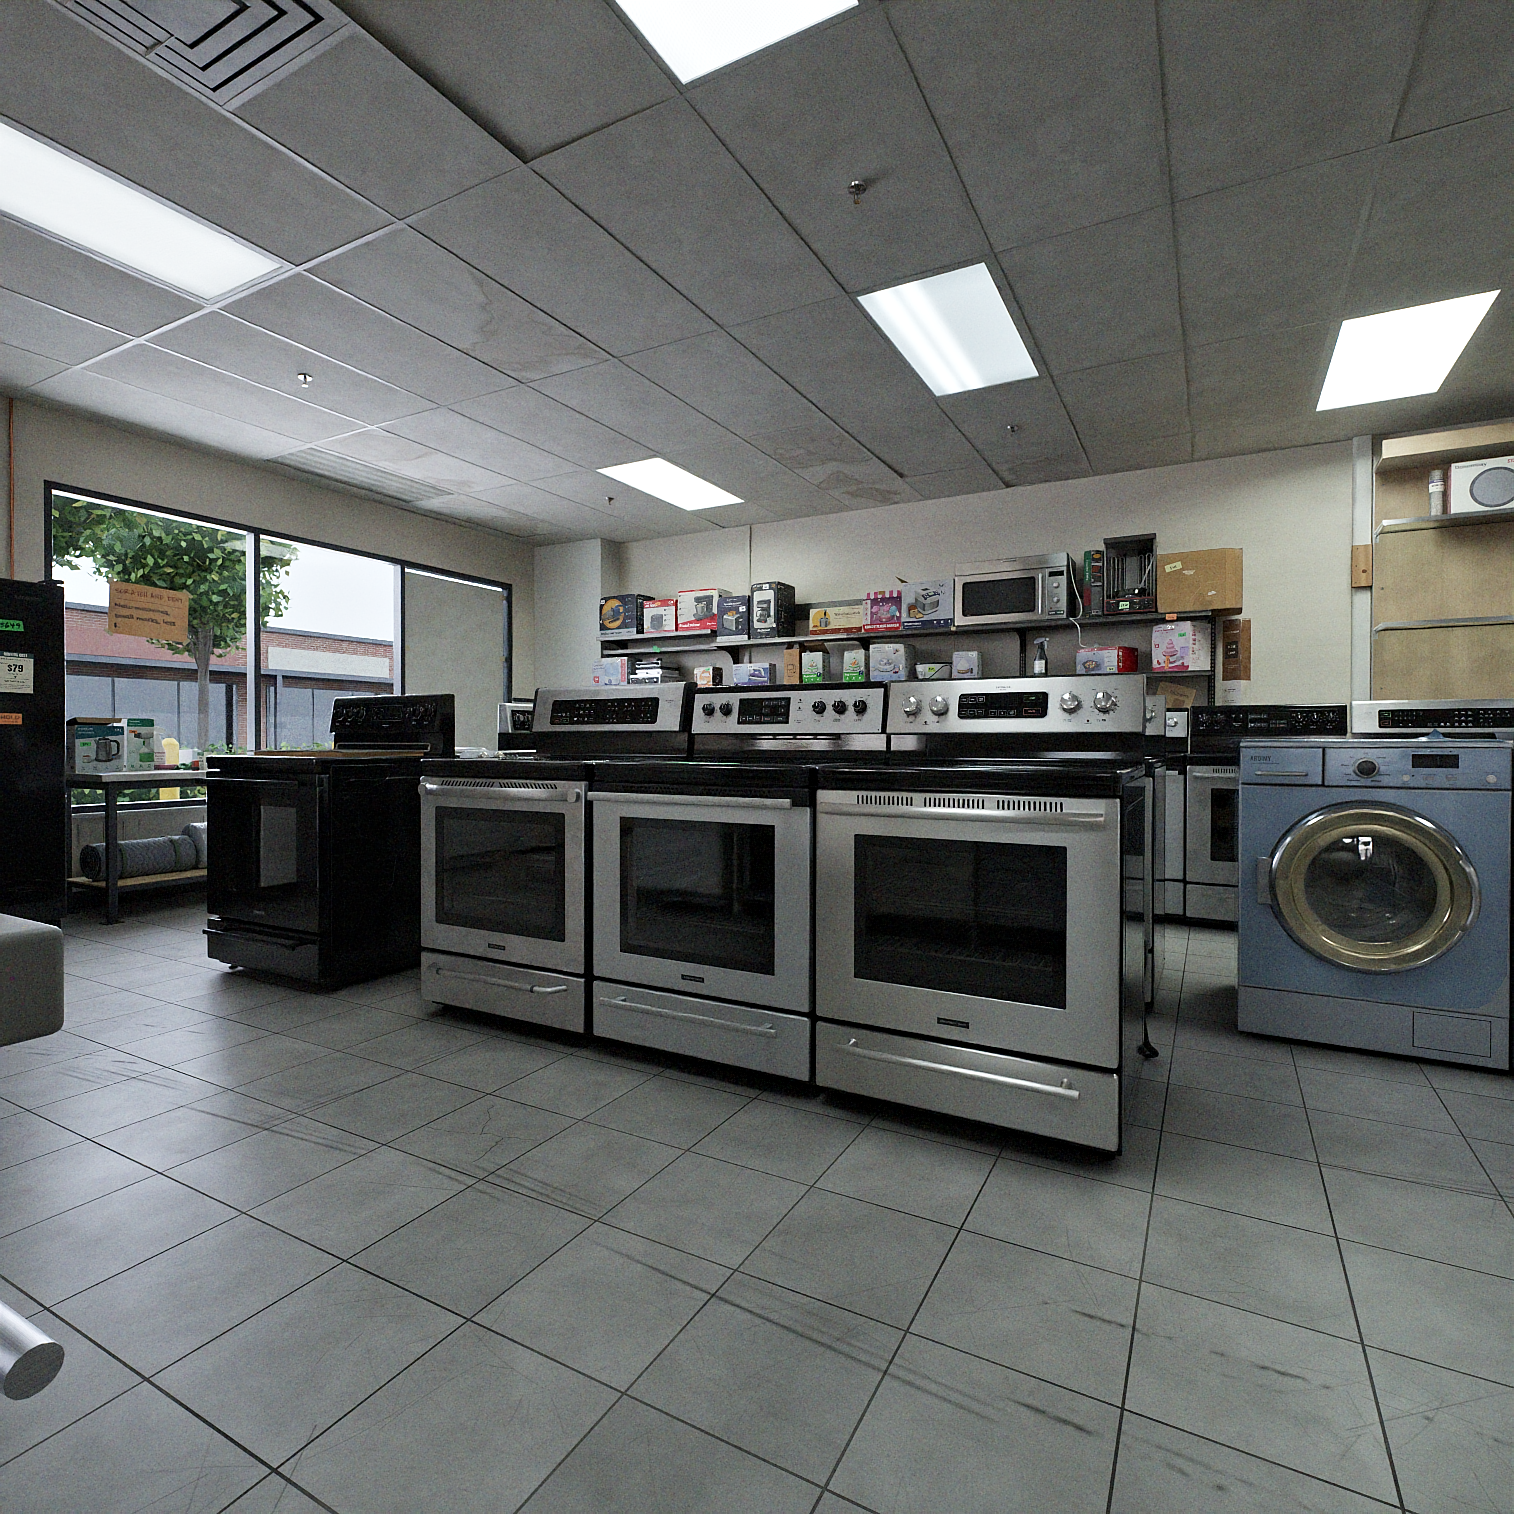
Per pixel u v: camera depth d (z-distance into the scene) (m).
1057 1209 1.737
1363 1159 1.947
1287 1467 1.121
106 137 2.578
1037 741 2.501
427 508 6.693
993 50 2.247
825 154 2.647
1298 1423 1.194
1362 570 5.039
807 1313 1.420
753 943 2.845
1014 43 2.225
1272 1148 1.999
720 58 2.285
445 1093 2.303
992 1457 1.136
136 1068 2.477
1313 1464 1.126
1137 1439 1.166
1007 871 2.476
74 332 3.812
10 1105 2.226
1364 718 4.417
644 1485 1.092
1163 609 5.262
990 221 2.985
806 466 5.657
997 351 3.999
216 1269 1.537
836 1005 2.189
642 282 3.387
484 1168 1.900
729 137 2.572
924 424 4.908
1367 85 2.367
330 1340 1.356
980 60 2.280
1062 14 2.136
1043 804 1.930
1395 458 4.741
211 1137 2.047
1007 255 3.194
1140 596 5.493
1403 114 2.478
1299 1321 1.403
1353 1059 2.559
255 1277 1.514
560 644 7.873
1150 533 5.310
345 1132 2.074
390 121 2.508
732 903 2.777
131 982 3.354
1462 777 2.457
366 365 4.138
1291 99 2.418
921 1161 1.934
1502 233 3.055
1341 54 2.260
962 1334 1.371
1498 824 2.423
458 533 7.223
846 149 2.624
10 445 4.529
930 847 2.064
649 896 2.747
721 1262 1.559
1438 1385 1.265
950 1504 1.066
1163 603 5.258
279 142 2.597
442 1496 1.076
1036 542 6.040
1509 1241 1.629
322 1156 1.954
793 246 3.138
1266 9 2.121
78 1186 1.822
